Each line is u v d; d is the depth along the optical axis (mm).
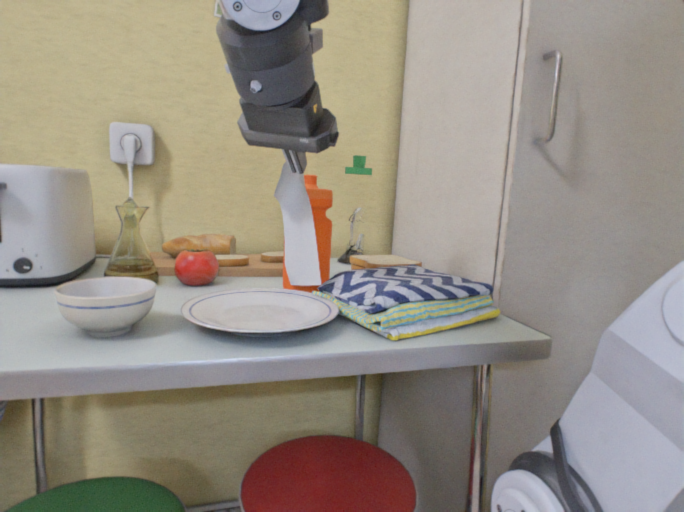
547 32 641
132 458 1019
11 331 449
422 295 531
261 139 510
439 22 878
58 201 634
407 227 1021
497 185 696
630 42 688
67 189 658
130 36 875
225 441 1081
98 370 378
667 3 698
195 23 906
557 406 773
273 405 1102
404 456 1026
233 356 420
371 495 647
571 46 657
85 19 847
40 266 617
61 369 370
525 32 635
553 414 773
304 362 434
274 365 425
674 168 761
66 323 484
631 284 777
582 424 401
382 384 1164
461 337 514
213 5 910
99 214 913
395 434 1078
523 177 670
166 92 912
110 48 868
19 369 363
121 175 913
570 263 726
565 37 651
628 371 339
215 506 1091
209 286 698
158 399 1015
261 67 403
